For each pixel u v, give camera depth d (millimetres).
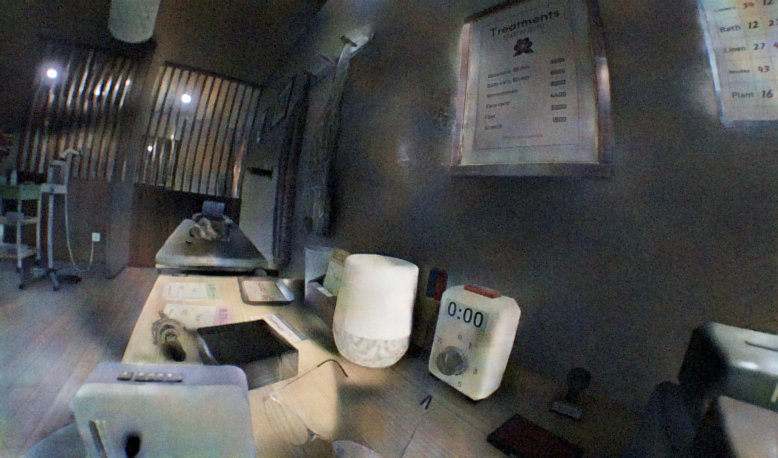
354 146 854
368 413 241
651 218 253
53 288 1122
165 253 1056
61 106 2579
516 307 285
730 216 173
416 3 676
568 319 327
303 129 1176
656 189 249
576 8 312
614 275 286
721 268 178
